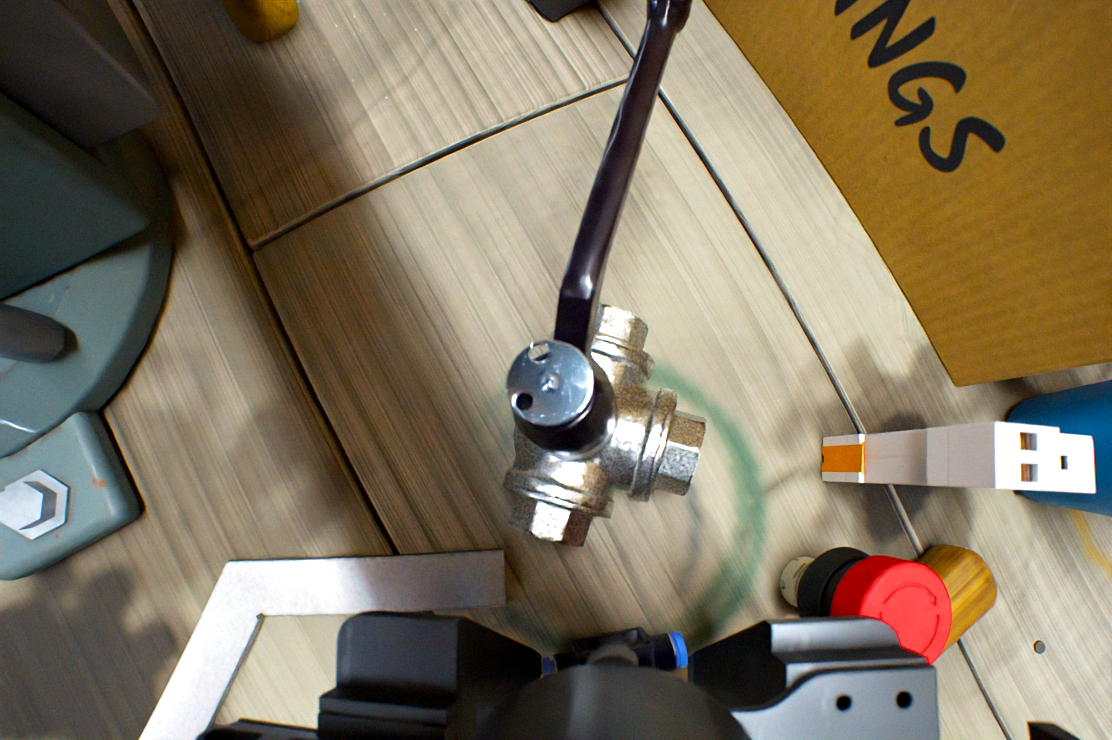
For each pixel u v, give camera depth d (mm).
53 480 161
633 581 196
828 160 221
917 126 174
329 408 190
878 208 211
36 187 124
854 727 90
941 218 186
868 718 90
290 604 177
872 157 199
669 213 214
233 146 197
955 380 220
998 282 178
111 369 170
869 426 215
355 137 203
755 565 203
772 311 215
